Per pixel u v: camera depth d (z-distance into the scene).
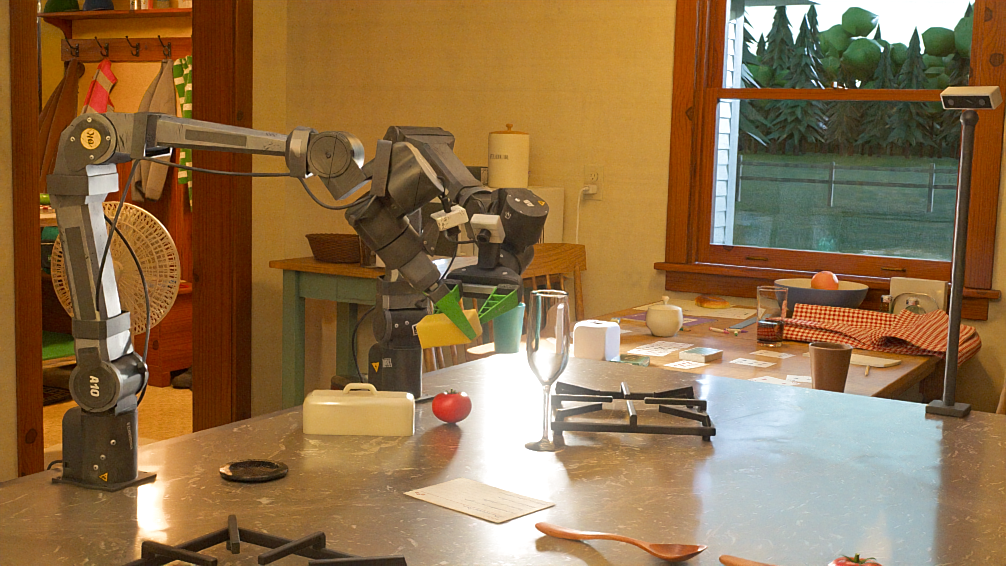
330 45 4.482
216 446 1.659
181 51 6.124
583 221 4.026
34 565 1.196
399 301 1.946
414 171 1.376
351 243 4.136
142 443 4.752
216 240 4.457
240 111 4.379
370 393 1.770
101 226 1.460
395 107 4.362
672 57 3.821
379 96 4.393
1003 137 3.359
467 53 4.193
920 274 3.549
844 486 1.556
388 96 4.373
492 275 1.554
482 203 1.673
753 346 2.991
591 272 4.028
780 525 1.390
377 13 4.366
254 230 4.521
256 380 4.601
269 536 1.238
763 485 1.550
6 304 3.627
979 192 3.386
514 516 1.391
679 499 1.479
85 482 1.461
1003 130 3.351
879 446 1.768
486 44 4.152
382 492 1.471
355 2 4.410
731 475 1.592
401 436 1.743
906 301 3.335
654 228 3.902
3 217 3.593
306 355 4.667
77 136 1.401
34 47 3.613
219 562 1.219
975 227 3.399
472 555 1.261
